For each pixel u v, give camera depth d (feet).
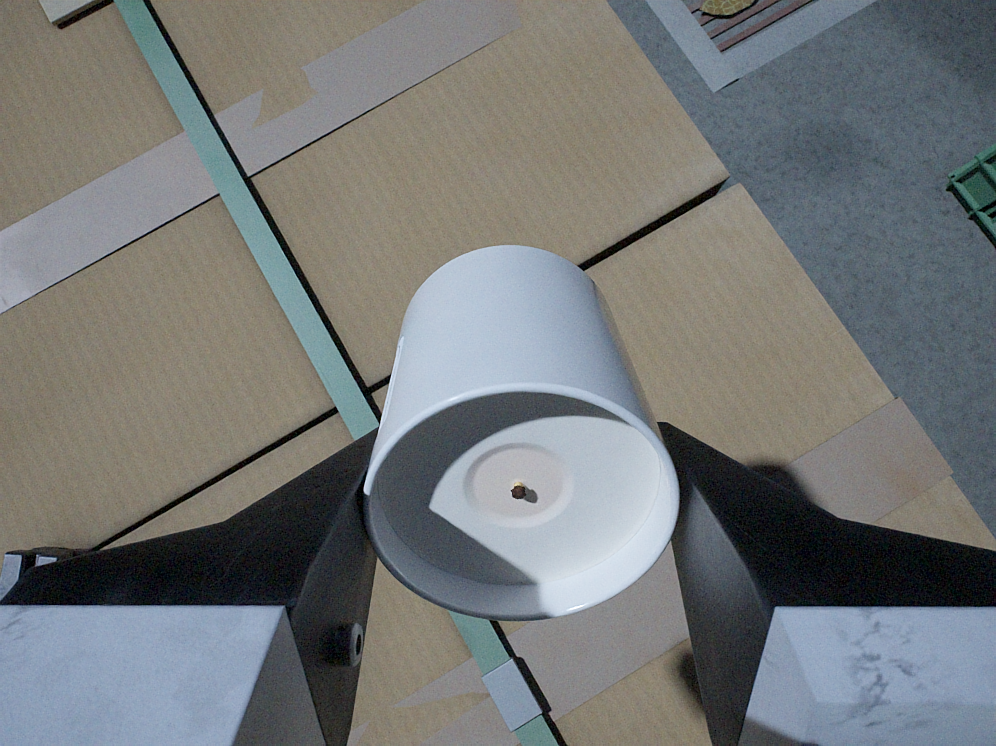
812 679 0.204
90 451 1.188
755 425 1.156
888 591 0.241
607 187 1.244
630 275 1.213
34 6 1.358
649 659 1.092
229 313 1.227
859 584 0.245
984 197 3.273
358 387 1.169
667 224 1.231
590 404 0.346
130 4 1.324
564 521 0.390
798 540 0.273
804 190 3.474
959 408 3.246
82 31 1.343
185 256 1.251
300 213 1.259
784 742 0.222
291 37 1.322
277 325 1.220
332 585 0.296
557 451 0.362
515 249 0.470
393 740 1.082
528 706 1.058
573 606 0.394
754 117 3.557
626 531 0.395
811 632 0.218
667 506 0.358
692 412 1.164
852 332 3.331
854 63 3.594
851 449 1.142
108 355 1.220
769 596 0.242
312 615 0.267
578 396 0.311
